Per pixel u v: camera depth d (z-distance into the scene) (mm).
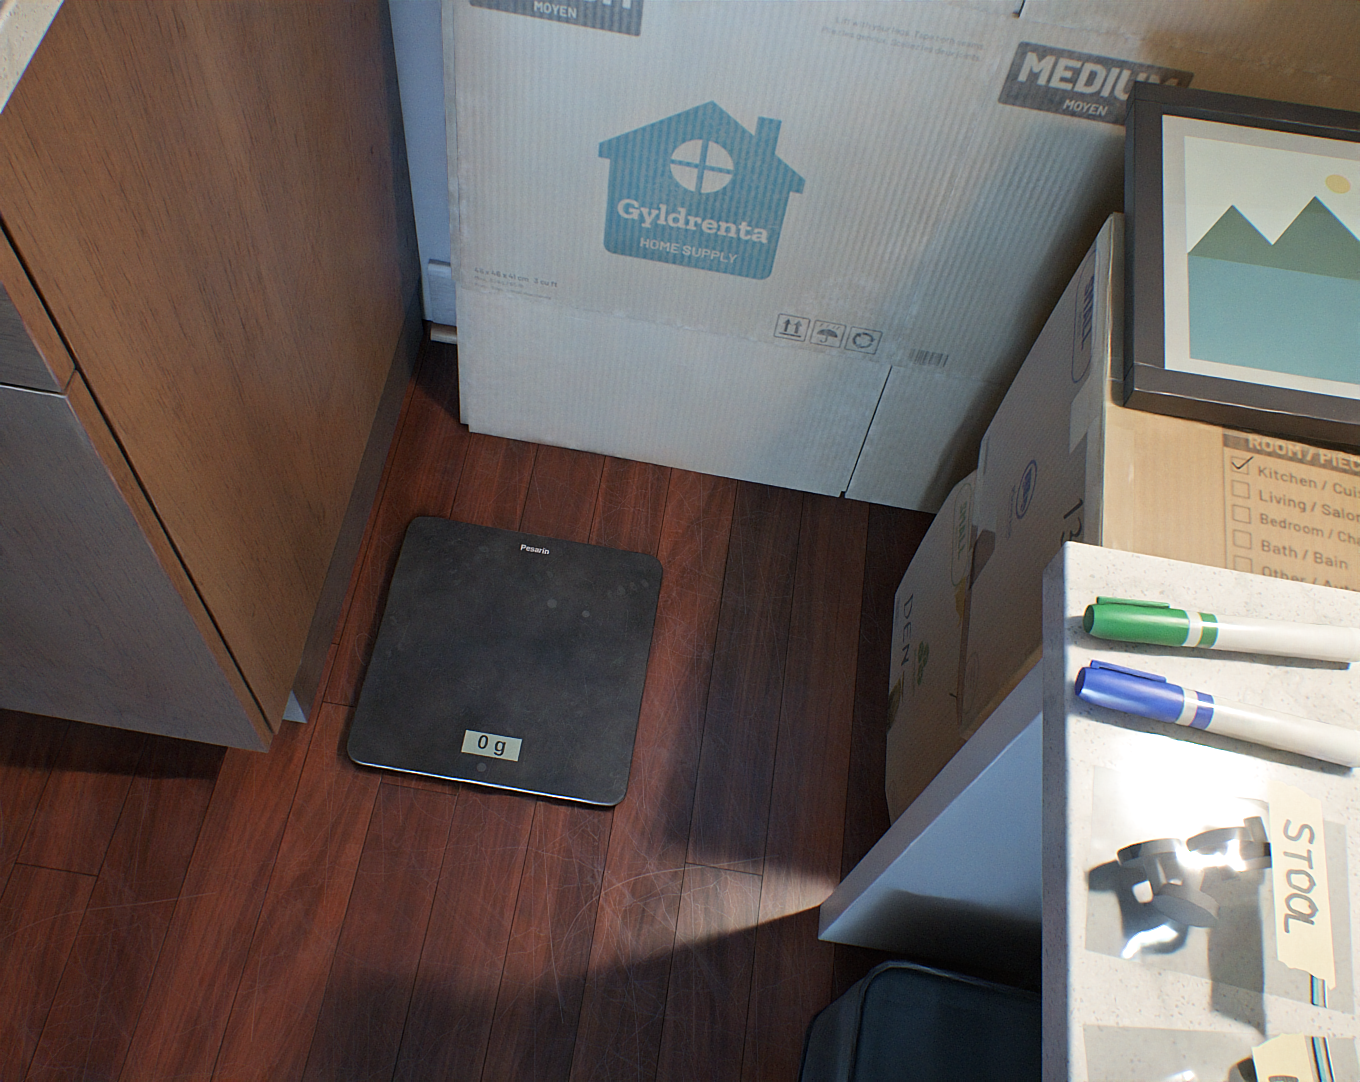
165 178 778
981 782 842
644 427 1506
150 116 743
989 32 1054
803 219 1232
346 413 1302
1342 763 595
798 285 1299
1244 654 626
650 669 1431
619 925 1296
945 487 1524
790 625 1475
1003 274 1255
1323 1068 535
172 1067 1192
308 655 1316
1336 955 559
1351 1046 541
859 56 1086
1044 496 955
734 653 1451
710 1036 1255
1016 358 1343
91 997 1213
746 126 1156
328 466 1268
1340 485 855
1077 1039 531
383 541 1471
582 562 1458
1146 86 989
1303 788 596
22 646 1066
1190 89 988
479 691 1372
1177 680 615
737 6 1063
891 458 1495
